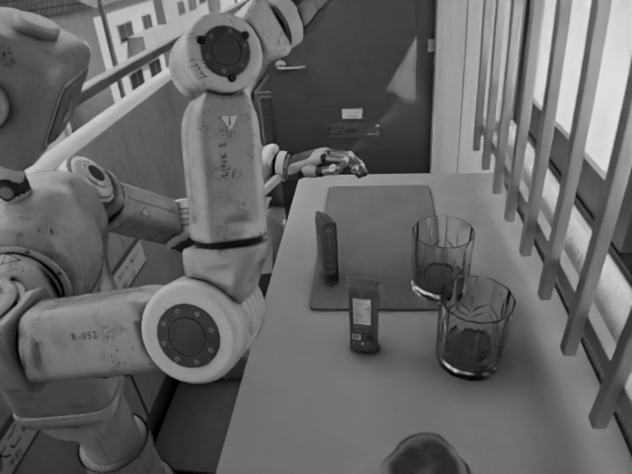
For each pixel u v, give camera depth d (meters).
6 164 0.428
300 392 0.581
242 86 0.341
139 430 0.760
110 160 1.422
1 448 0.944
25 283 0.455
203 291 0.347
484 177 1.030
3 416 0.960
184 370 0.359
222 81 0.333
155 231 0.784
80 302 0.393
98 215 0.591
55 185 0.547
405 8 2.086
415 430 0.523
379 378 0.590
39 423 0.583
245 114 0.347
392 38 2.162
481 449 0.496
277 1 0.359
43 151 0.460
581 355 0.591
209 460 1.538
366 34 2.167
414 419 0.536
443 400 0.554
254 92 3.097
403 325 0.666
